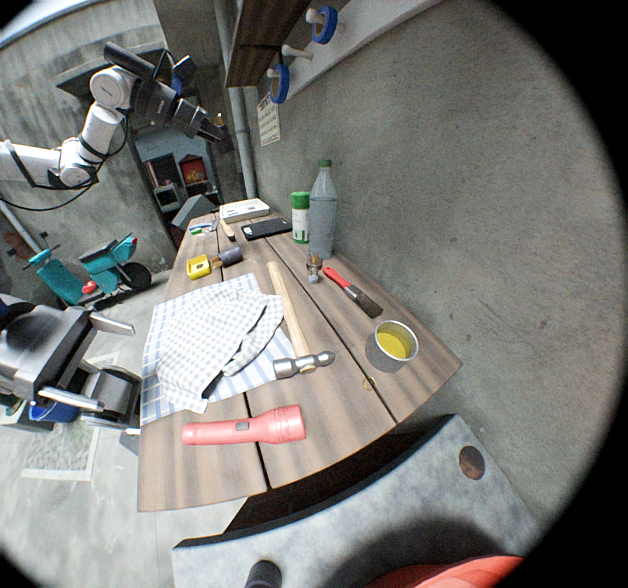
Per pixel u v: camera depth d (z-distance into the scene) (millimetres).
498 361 133
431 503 113
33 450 504
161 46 589
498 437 118
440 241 198
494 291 134
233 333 285
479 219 133
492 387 139
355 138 271
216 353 253
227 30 435
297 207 462
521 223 88
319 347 267
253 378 240
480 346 160
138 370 1070
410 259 265
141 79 168
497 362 135
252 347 258
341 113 267
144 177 1421
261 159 872
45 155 191
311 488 291
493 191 106
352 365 233
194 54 735
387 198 268
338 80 223
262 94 532
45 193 1018
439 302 224
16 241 1028
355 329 281
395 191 245
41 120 630
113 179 1290
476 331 165
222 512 457
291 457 154
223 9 348
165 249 2037
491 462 113
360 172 303
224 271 483
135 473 558
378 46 123
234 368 234
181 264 561
